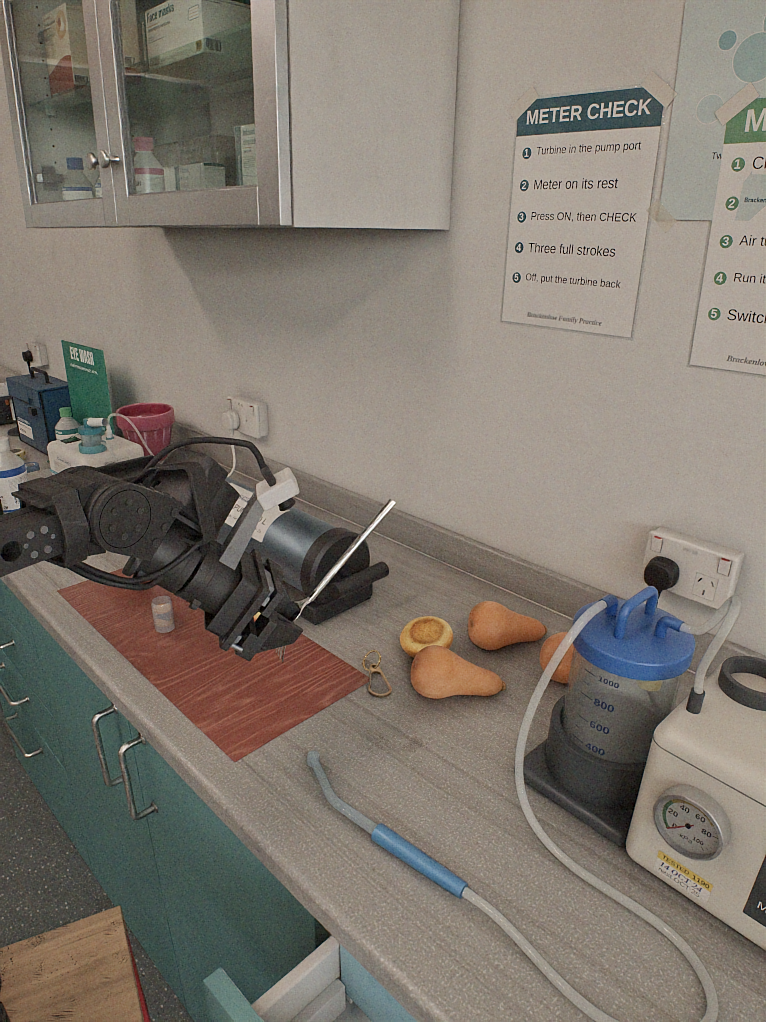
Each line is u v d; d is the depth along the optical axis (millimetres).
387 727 786
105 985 655
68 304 2106
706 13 678
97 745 920
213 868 819
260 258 1339
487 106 894
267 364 1420
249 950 813
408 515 1218
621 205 803
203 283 1512
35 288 2281
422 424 1146
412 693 845
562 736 668
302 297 1279
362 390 1230
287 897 675
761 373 743
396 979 517
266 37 717
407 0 814
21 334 2513
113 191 1057
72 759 1236
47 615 998
